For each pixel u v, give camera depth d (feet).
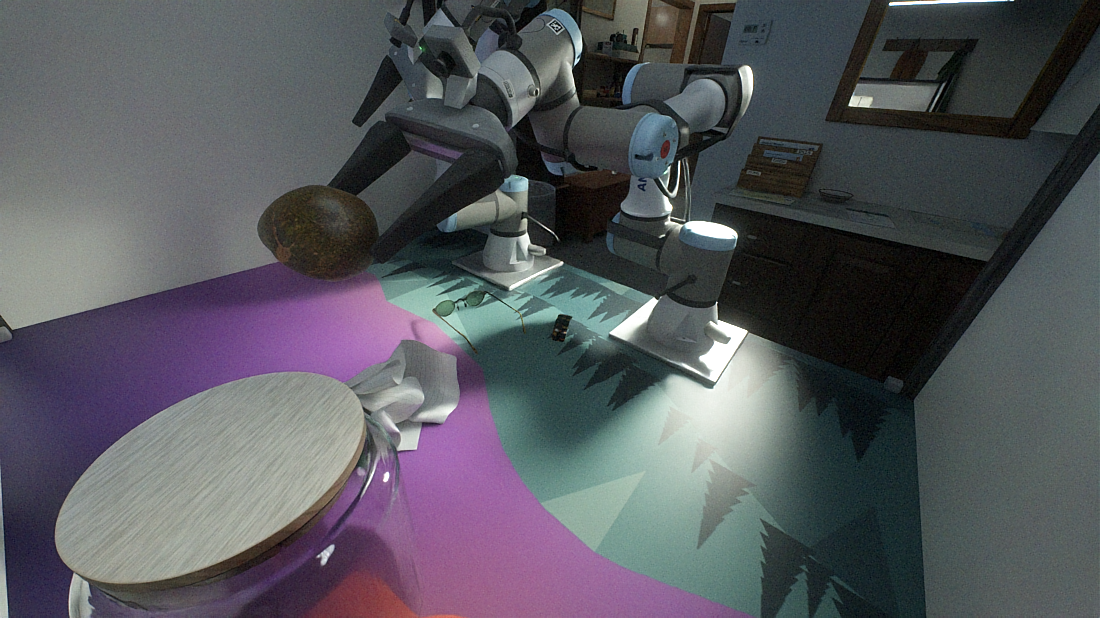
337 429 0.771
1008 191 4.702
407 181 3.601
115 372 1.860
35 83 1.874
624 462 1.582
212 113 2.400
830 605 1.178
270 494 0.647
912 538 1.375
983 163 4.746
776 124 5.920
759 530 1.368
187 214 2.480
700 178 6.914
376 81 2.081
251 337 2.157
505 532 1.311
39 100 1.900
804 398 1.982
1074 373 1.030
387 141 1.188
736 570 1.249
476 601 1.134
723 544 1.318
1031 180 4.559
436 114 1.152
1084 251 1.218
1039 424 1.070
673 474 1.547
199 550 0.567
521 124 9.438
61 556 0.550
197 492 0.643
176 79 2.230
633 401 1.892
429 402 1.798
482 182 1.039
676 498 1.457
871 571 1.270
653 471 1.553
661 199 2.136
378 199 3.444
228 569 0.570
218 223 2.621
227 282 2.673
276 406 0.813
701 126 1.592
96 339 2.065
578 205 11.140
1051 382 1.098
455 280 2.895
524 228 2.958
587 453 1.610
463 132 1.074
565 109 1.428
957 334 1.809
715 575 1.232
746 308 5.834
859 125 5.331
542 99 1.384
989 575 1.000
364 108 2.137
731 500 1.462
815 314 5.273
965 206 4.976
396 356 1.759
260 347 2.086
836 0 5.031
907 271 4.489
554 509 1.392
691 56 14.867
